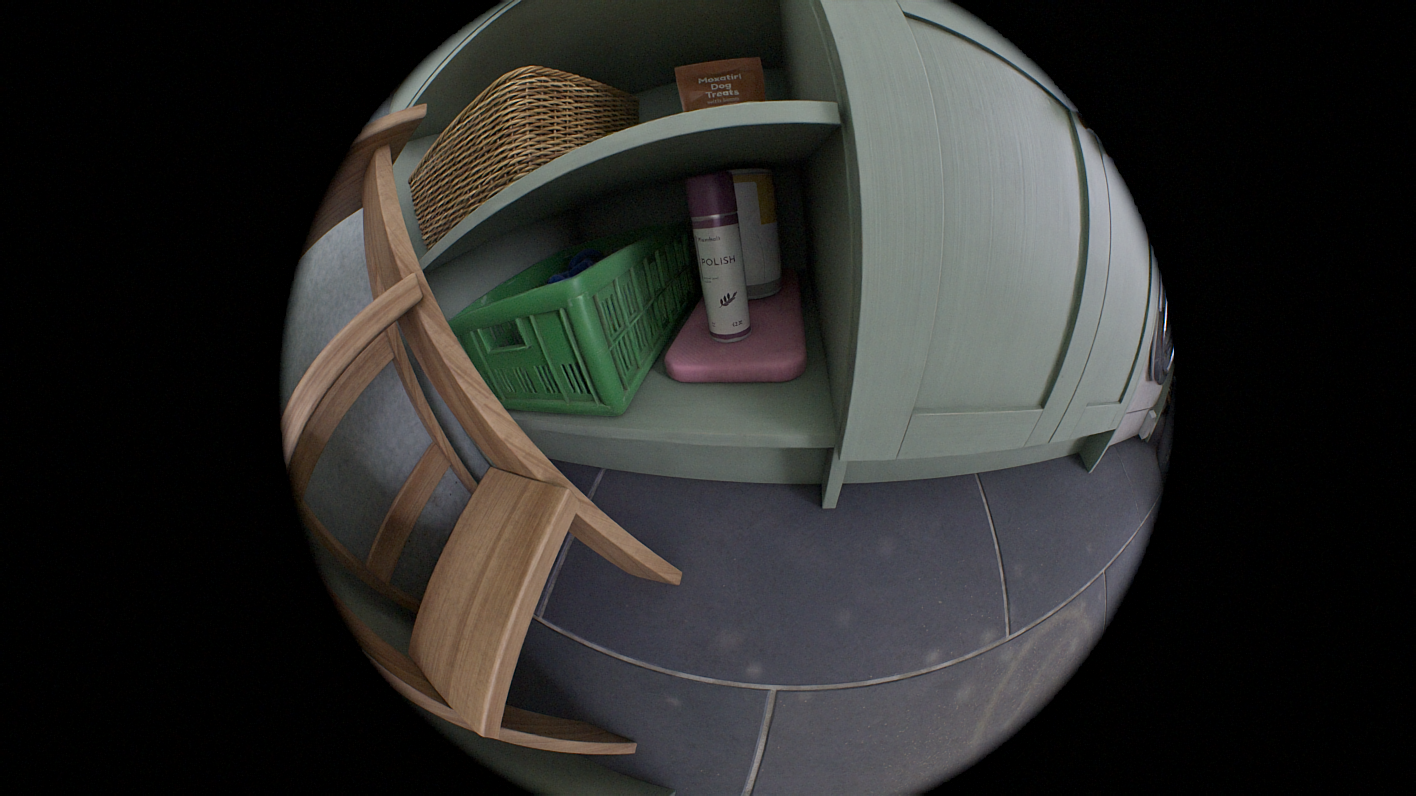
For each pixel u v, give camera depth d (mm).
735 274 349
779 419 317
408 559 222
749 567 321
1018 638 120
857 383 225
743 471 408
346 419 148
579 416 361
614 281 313
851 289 201
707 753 123
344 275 109
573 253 576
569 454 469
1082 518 180
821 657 214
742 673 212
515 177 182
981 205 123
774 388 358
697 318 473
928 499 341
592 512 239
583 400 344
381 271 99
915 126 101
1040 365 175
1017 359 182
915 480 372
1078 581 108
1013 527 252
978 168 106
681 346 407
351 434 157
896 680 163
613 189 444
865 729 121
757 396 350
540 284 513
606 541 252
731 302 367
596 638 245
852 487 388
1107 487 171
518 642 102
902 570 274
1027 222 112
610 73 302
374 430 212
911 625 213
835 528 344
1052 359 166
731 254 333
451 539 146
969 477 346
